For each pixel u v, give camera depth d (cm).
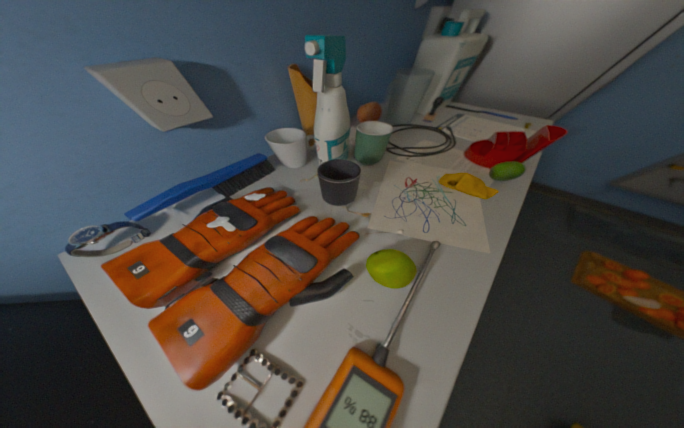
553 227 127.8
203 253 23.7
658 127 92.5
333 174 33.4
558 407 71.1
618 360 80.5
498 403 71.8
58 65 18.3
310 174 41.6
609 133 103.3
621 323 89.7
